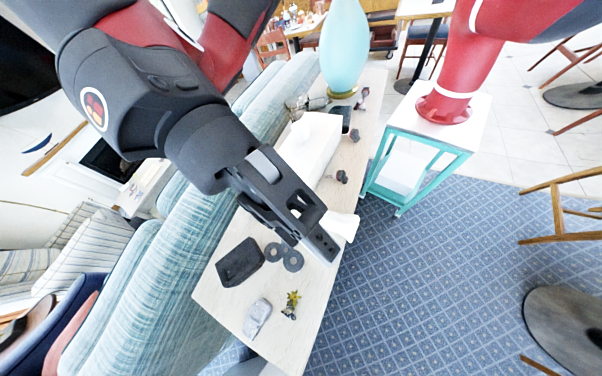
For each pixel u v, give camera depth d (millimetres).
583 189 751
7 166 1128
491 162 986
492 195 893
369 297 850
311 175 327
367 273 910
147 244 365
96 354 250
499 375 544
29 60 1079
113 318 280
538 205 782
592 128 888
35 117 1176
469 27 254
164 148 98
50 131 1262
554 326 549
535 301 601
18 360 610
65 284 957
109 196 1713
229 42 178
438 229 907
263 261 328
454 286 754
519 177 884
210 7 153
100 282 834
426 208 983
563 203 747
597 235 484
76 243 998
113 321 276
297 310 277
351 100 518
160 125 88
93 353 254
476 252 790
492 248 772
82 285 746
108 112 62
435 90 438
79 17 63
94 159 1635
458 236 856
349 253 990
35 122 1181
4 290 797
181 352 368
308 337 252
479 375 561
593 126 892
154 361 286
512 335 587
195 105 97
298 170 322
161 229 363
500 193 882
